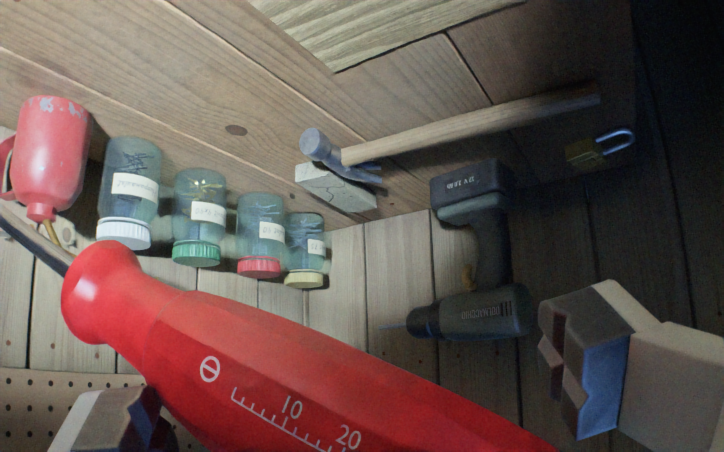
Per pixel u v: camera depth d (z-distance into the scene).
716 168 0.559
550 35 0.361
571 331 0.068
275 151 0.557
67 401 0.444
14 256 0.436
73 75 0.370
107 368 0.519
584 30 0.353
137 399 0.071
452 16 0.340
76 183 0.413
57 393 0.436
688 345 0.057
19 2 0.274
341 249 0.880
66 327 0.480
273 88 0.428
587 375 0.065
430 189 0.655
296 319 0.862
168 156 0.549
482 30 0.358
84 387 0.466
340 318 0.852
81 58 0.350
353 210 0.707
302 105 0.460
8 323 0.418
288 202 0.732
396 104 0.467
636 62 0.648
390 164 0.610
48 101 0.390
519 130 0.527
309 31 0.352
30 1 0.276
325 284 0.884
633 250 0.608
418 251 0.794
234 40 0.356
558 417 0.620
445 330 0.611
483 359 0.698
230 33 0.348
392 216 0.824
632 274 0.603
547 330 0.077
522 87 0.439
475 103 0.468
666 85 0.617
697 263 0.555
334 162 0.532
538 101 0.436
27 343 0.435
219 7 0.318
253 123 0.488
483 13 0.336
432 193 0.650
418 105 0.470
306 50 0.377
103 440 0.063
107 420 0.067
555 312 0.073
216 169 0.596
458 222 0.662
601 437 0.581
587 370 0.065
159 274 0.615
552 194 0.689
